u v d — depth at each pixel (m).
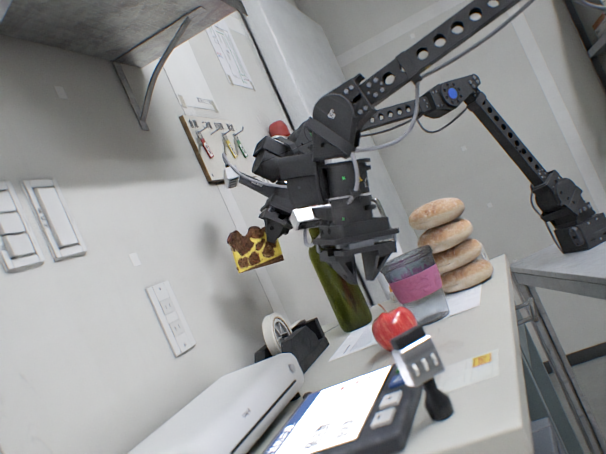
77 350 0.823
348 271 0.877
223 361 1.139
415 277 1.081
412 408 0.679
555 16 2.844
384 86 0.846
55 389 0.763
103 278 0.931
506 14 2.904
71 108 1.037
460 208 1.253
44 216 0.868
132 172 1.126
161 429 0.834
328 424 0.717
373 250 0.865
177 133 1.355
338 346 1.277
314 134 0.851
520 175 2.967
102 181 1.031
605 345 2.938
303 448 0.674
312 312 1.636
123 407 0.857
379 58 3.101
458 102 1.461
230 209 1.438
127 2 1.023
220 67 1.776
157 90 1.353
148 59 1.295
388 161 3.146
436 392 0.645
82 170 0.994
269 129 1.917
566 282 1.439
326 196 0.886
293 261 1.664
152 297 1.014
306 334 1.245
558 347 1.782
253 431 0.801
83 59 1.134
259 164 1.229
